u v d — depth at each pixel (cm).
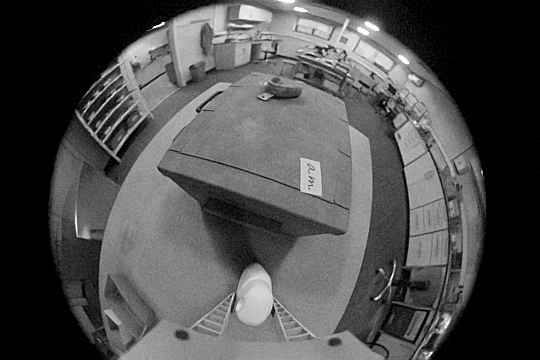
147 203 27.4
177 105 141.8
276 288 27.5
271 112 18.1
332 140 18.4
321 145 17.6
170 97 147.5
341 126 20.3
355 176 38.1
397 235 138.0
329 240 31.7
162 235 26.4
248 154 15.5
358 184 37.5
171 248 26.2
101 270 18.3
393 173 168.0
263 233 30.0
